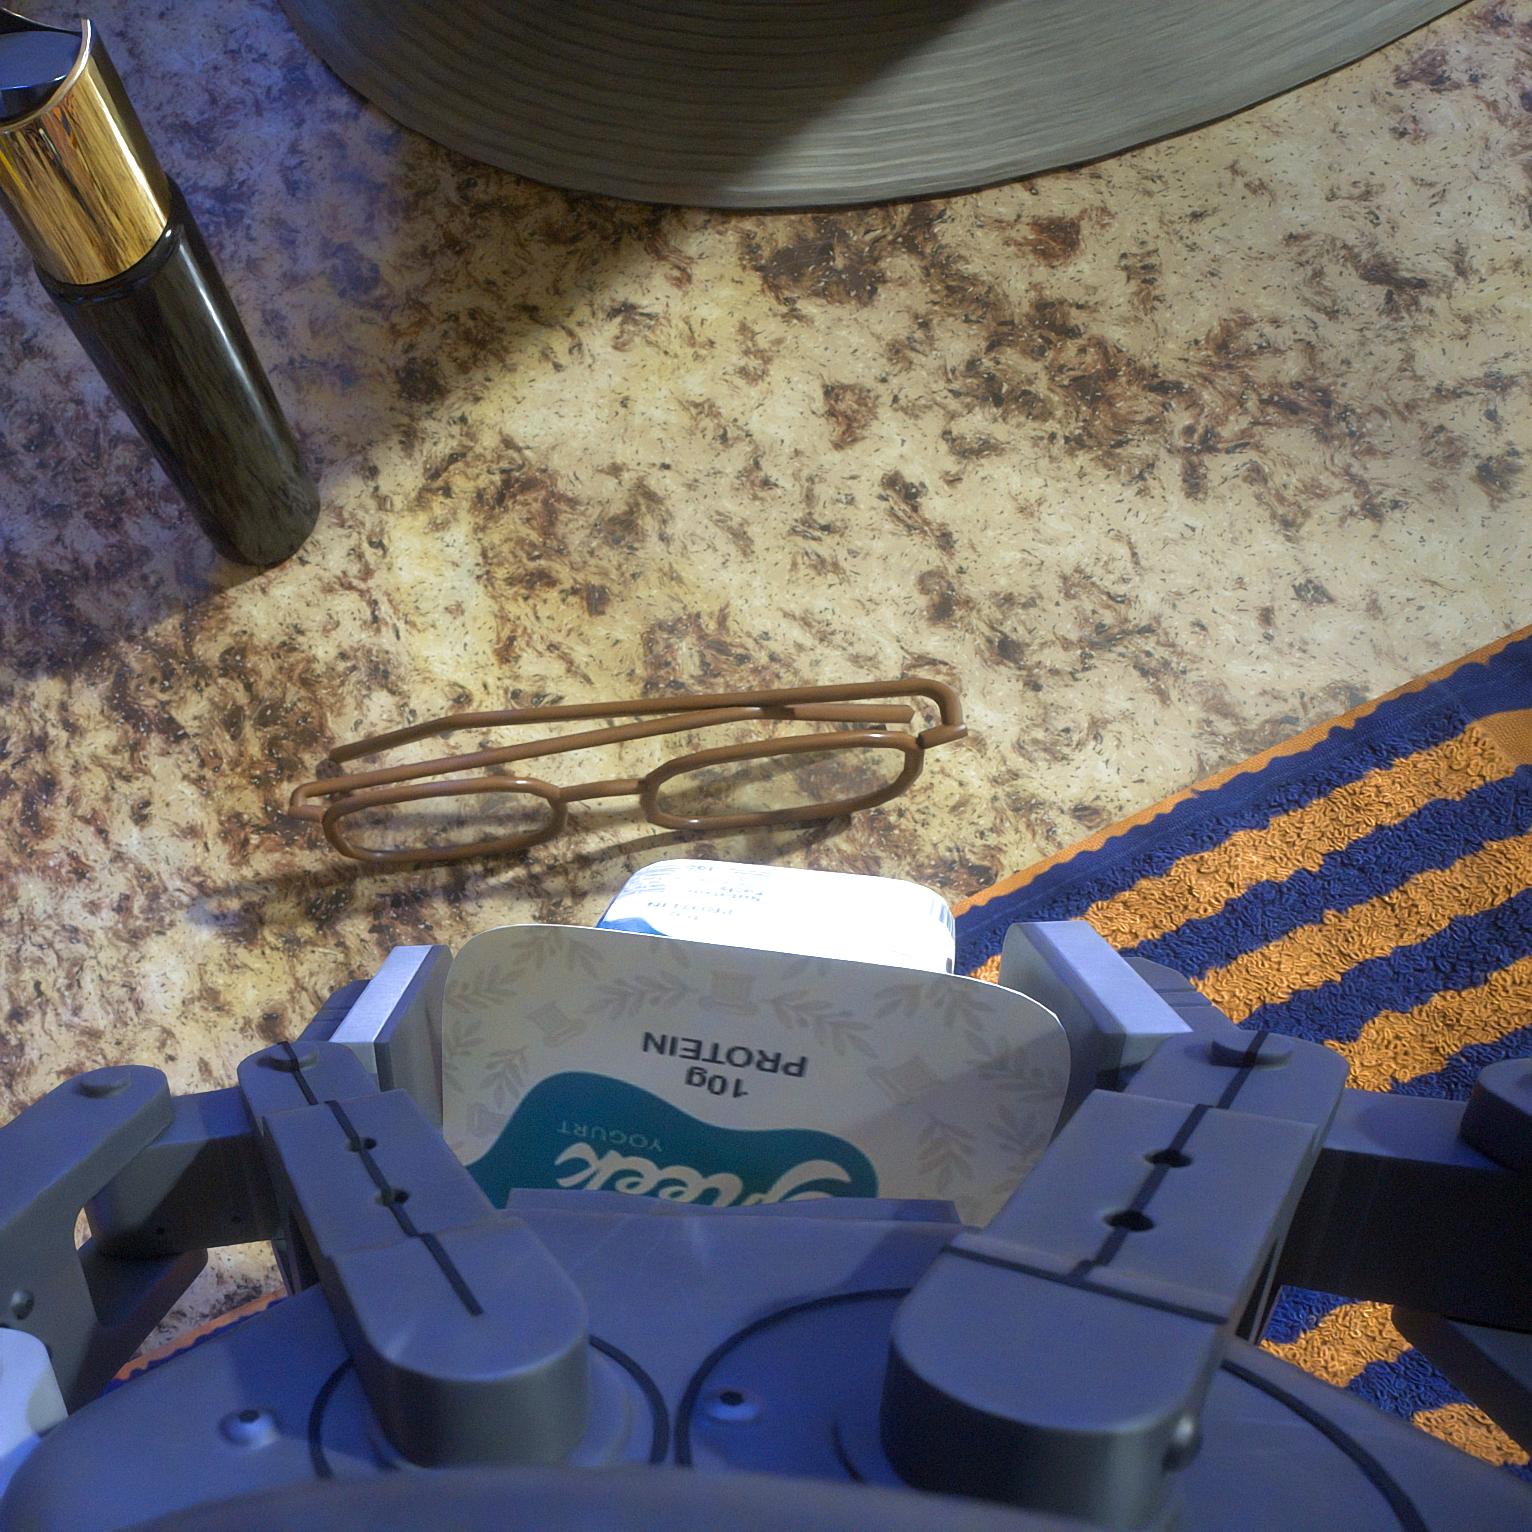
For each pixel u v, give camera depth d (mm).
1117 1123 77
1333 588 237
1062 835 246
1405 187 242
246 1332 78
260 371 257
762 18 284
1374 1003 223
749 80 283
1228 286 250
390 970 144
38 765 322
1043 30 264
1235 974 231
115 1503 65
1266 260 248
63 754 320
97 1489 66
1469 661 226
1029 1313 57
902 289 270
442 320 303
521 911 278
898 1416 57
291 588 306
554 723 281
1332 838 229
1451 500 233
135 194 204
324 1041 122
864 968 112
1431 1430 213
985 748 253
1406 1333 93
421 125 308
